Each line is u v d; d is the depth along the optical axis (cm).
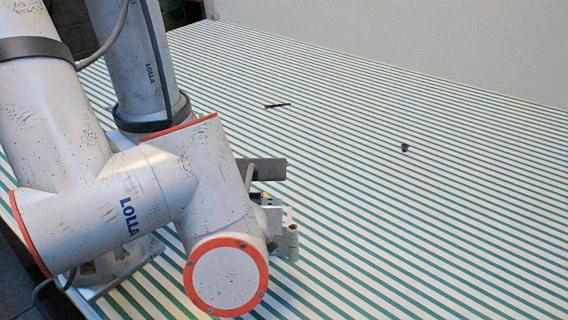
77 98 33.9
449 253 67.7
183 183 34.7
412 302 60.4
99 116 110.4
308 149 94.1
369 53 135.5
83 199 31.1
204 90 121.5
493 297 60.7
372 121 103.4
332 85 121.3
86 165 32.0
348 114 106.8
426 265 65.9
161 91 56.8
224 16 175.6
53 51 33.5
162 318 59.7
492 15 105.5
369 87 119.3
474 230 71.8
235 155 93.1
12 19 32.2
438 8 113.6
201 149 35.4
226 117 107.7
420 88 117.6
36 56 32.4
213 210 36.0
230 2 168.8
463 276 63.9
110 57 53.1
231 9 170.5
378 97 114.0
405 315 58.7
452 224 73.1
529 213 74.8
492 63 111.1
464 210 75.9
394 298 61.1
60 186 30.9
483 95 112.7
